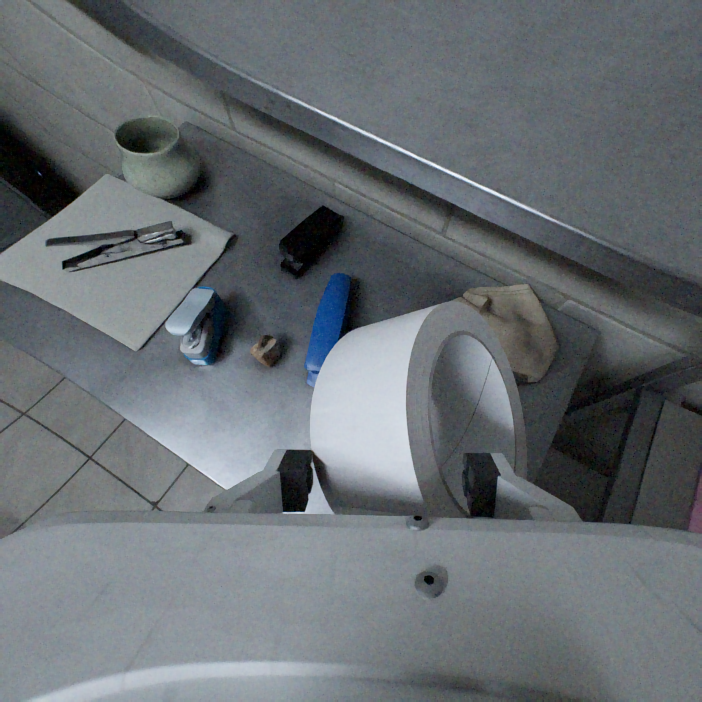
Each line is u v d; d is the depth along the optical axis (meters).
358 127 0.219
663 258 0.188
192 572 0.085
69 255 0.622
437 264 0.639
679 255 0.189
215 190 0.686
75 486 1.287
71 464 1.313
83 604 0.080
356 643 0.069
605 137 0.219
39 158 1.566
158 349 0.567
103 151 1.147
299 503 0.139
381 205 0.660
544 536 0.092
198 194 0.681
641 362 0.625
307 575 0.083
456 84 0.234
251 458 0.511
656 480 0.473
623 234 0.193
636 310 0.545
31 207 1.374
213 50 0.239
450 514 0.130
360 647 0.069
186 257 0.627
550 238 0.206
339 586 0.080
